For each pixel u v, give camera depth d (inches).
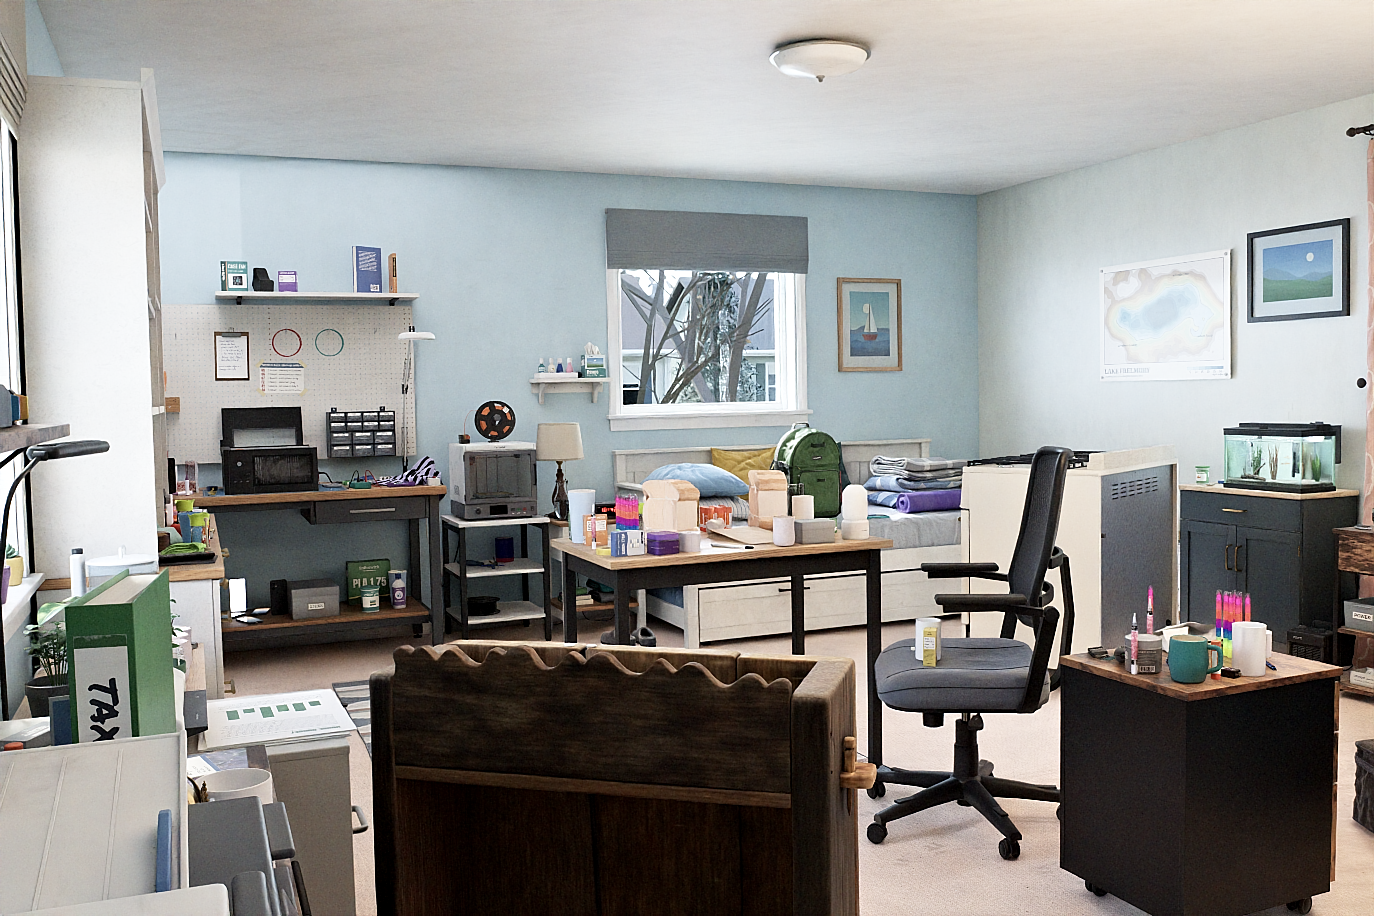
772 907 73.78
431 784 73.99
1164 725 100.08
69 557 115.77
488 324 248.29
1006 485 190.99
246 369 228.81
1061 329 267.95
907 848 125.23
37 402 114.14
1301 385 209.69
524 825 77.83
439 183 243.15
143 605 47.52
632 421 261.06
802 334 276.47
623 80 180.86
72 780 30.40
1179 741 98.56
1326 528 196.53
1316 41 164.36
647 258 259.90
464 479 229.91
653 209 261.59
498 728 67.70
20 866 26.27
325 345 234.73
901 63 174.08
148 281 146.07
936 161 250.21
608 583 140.66
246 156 228.42
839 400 281.71
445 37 156.95
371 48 160.99
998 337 289.07
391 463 241.60
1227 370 223.74
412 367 241.57
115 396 116.86
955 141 230.09
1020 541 137.79
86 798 29.50
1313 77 184.00
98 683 44.82
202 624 120.84
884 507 263.21
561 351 254.68
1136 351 245.46
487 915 79.04
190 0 139.26
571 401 255.98
